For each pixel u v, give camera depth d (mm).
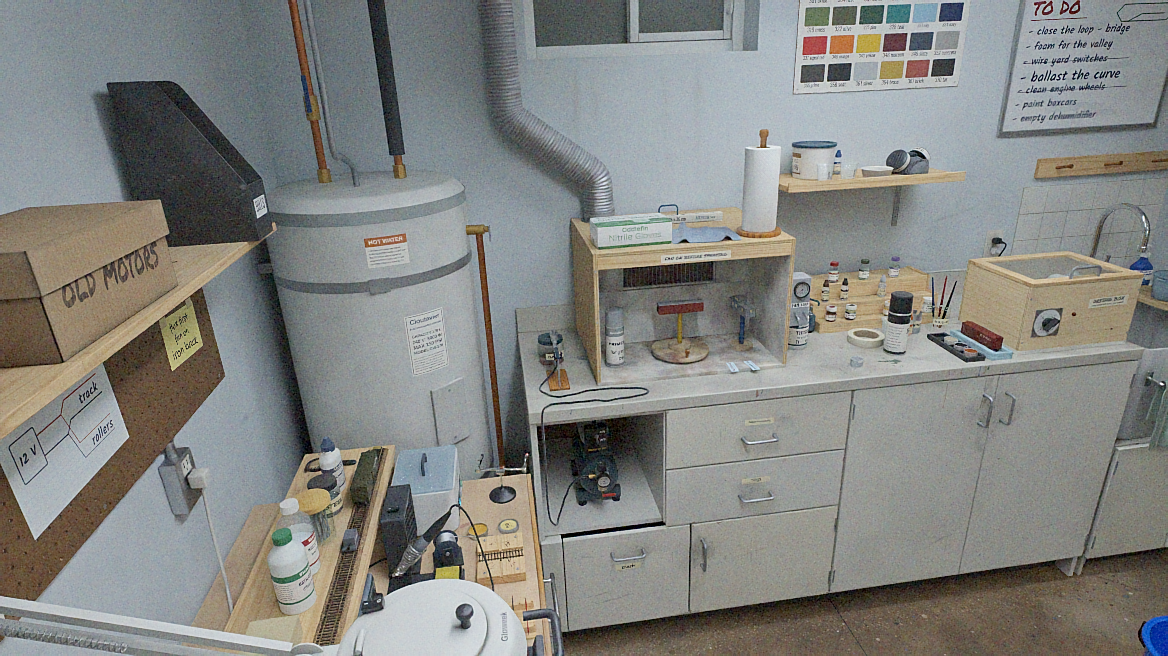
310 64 1982
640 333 2203
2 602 515
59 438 951
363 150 2089
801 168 2176
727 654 2130
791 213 2374
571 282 2346
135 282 883
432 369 1799
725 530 2059
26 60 987
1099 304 2006
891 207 2423
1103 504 2258
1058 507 2233
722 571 2117
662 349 2092
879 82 2247
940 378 1969
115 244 837
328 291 1652
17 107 959
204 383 1418
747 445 1957
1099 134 2440
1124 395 2100
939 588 2357
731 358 2060
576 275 2224
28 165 971
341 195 1628
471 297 1907
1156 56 2353
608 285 2126
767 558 2125
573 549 2000
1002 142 2395
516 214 2232
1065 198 2507
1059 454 2149
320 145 1762
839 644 2149
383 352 1721
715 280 2179
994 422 2062
